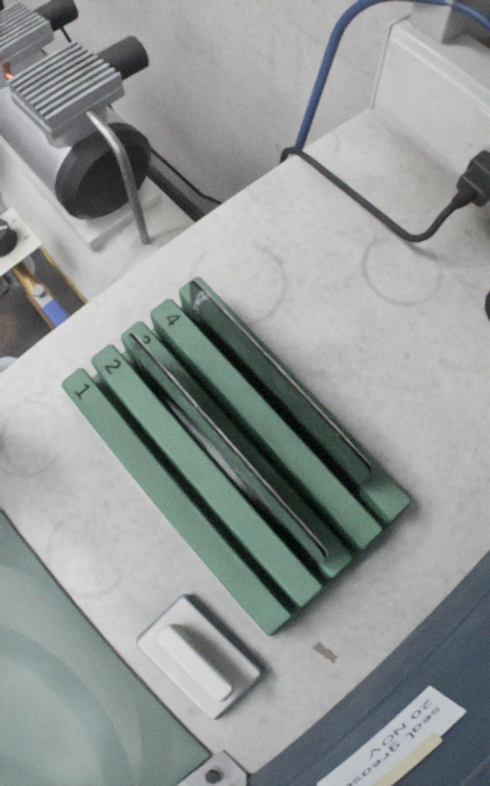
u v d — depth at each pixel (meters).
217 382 0.335
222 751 0.298
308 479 0.317
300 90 0.608
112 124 0.544
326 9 0.482
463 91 0.355
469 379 0.372
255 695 0.312
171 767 0.294
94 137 0.530
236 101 0.725
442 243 0.405
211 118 0.809
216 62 0.693
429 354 0.378
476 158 0.367
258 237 0.405
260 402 0.331
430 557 0.337
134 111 1.004
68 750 0.295
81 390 0.333
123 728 0.301
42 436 0.359
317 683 0.314
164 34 0.734
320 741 0.261
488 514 0.345
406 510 0.346
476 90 0.349
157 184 0.994
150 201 0.643
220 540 0.307
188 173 1.010
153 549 0.338
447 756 0.150
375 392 0.369
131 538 0.340
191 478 0.318
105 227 0.627
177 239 0.404
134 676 0.311
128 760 0.294
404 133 0.439
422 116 0.405
